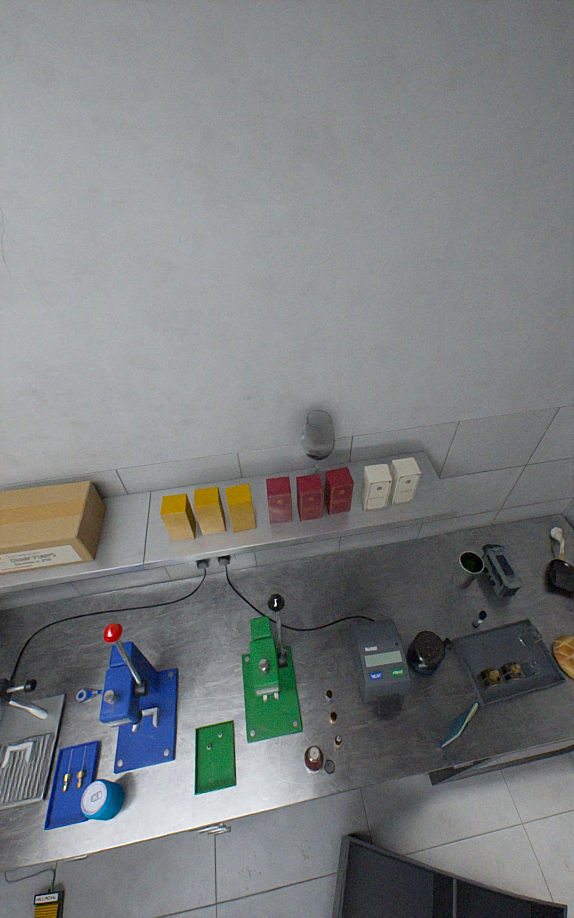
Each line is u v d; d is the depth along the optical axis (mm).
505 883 1475
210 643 1250
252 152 592
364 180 643
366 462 1117
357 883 1477
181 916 1435
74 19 475
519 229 744
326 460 1101
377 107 581
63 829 964
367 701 1119
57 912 1426
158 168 586
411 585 1369
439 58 556
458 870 1503
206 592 1365
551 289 847
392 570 1409
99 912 1441
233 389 883
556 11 544
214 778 1021
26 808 992
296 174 621
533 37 559
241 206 639
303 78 545
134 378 820
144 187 599
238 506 899
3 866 918
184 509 881
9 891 1472
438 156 638
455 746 1060
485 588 1357
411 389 975
